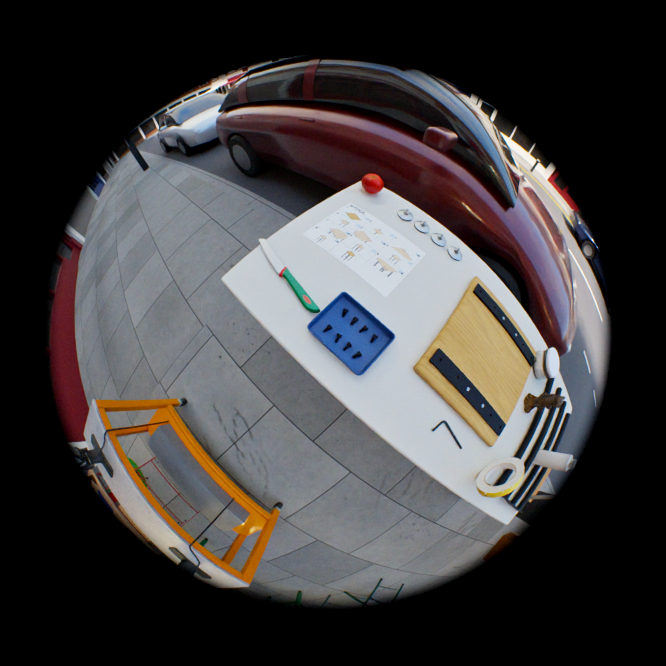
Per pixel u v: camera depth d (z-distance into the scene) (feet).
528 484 0.746
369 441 3.287
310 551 2.532
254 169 4.911
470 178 1.822
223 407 3.439
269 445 3.274
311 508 2.918
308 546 2.587
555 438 0.897
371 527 2.742
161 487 2.796
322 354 1.186
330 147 2.747
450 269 1.329
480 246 2.412
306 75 1.349
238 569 2.093
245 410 3.434
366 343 1.189
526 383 1.093
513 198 1.551
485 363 1.094
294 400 3.488
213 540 2.442
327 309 1.215
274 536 2.659
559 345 2.054
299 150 3.229
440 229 1.431
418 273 1.315
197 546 0.860
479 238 2.320
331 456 3.225
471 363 1.098
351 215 1.445
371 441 3.286
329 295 1.274
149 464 2.953
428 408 1.096
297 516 2.854
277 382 3.566
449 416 1.076
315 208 1.472
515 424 1.016
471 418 1.009
